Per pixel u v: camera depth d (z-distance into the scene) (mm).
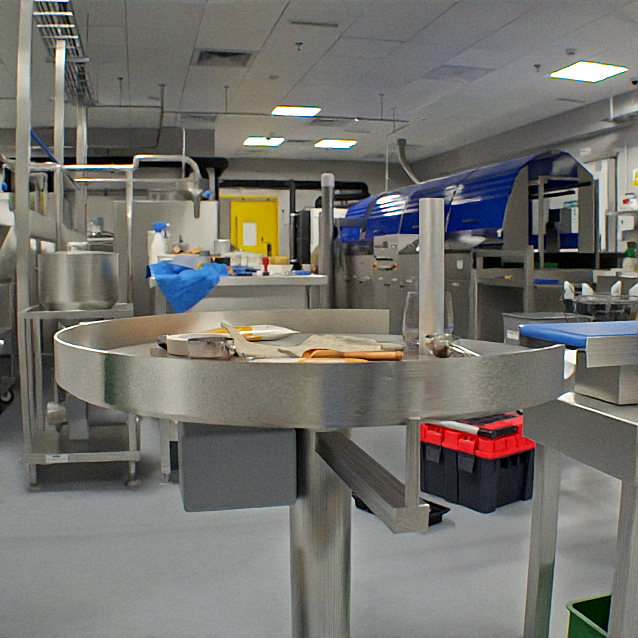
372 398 736
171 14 5360
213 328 1459
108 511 2675
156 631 1770
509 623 1798
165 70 7038
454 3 5146
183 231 4928
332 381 732
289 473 1069
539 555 1371
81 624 1786
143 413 802
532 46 6176
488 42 6112
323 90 8052
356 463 917
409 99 8501
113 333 1270
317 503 1097
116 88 7714
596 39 5862
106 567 2160
